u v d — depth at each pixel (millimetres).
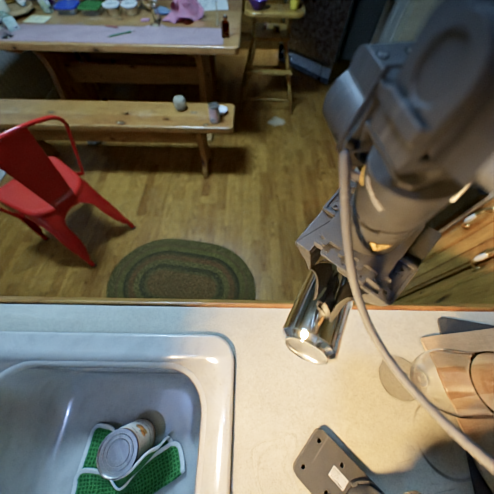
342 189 170
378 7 2232
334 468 328
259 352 409
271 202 1736
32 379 428
